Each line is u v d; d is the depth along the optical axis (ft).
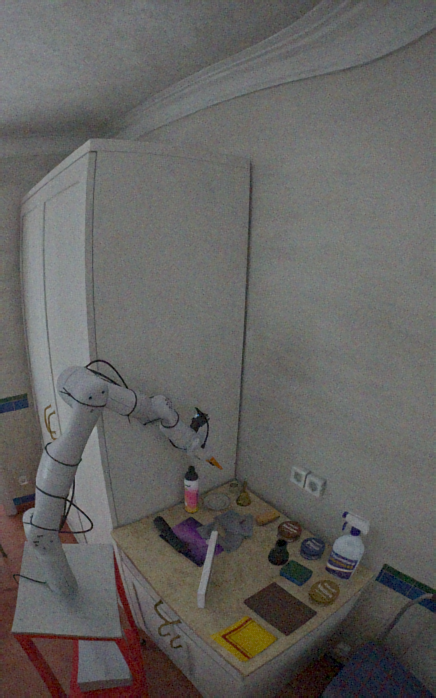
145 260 3.438
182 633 3.261
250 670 2.256
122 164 2.967
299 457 4.179
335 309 3.440
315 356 3.749
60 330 4.251
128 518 4.210
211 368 4.346
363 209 2.933
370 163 2.718
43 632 2.368
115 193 3.032
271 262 3.979
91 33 2.428
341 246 3.227
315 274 3.544
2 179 5.571
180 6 2.149
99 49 2.683
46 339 4.936
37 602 2.715
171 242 3.549
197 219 3.645
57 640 4.467
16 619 2.427
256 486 4.921
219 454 4.866
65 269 3.708
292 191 3.519
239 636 2.669
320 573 3.472
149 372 3.837
